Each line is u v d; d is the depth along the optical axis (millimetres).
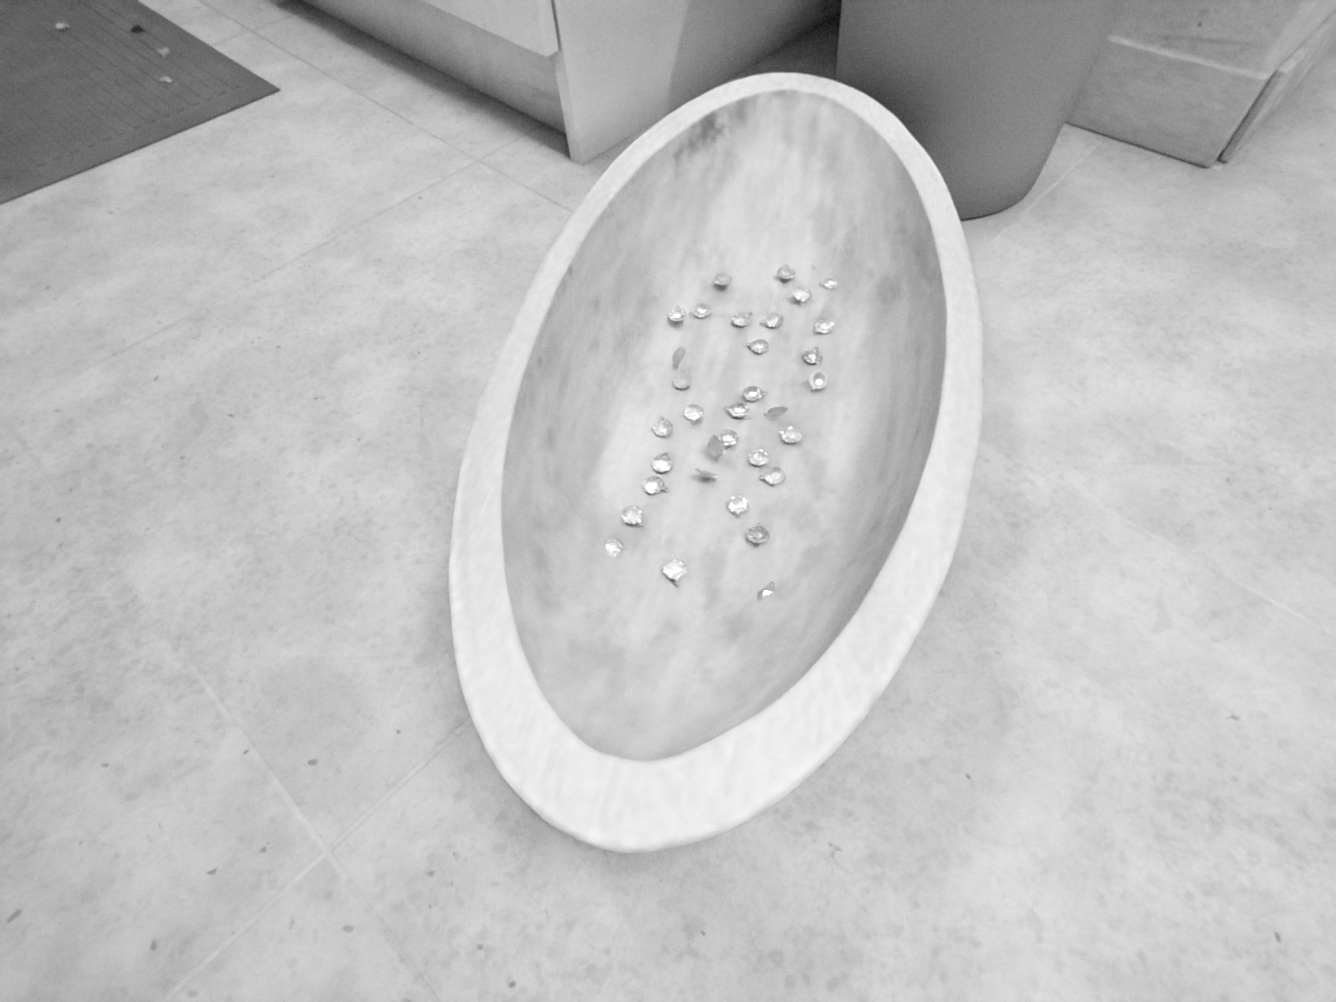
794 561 407
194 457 504
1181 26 605
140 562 457
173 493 487
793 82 552
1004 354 530
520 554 344
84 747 391
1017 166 584
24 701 407
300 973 328
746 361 507
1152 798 355
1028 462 474
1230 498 452
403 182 689
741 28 748
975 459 354
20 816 372
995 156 568
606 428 469
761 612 380
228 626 429
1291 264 572
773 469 446
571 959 326
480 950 330
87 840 364
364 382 539
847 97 540
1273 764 362
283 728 392
